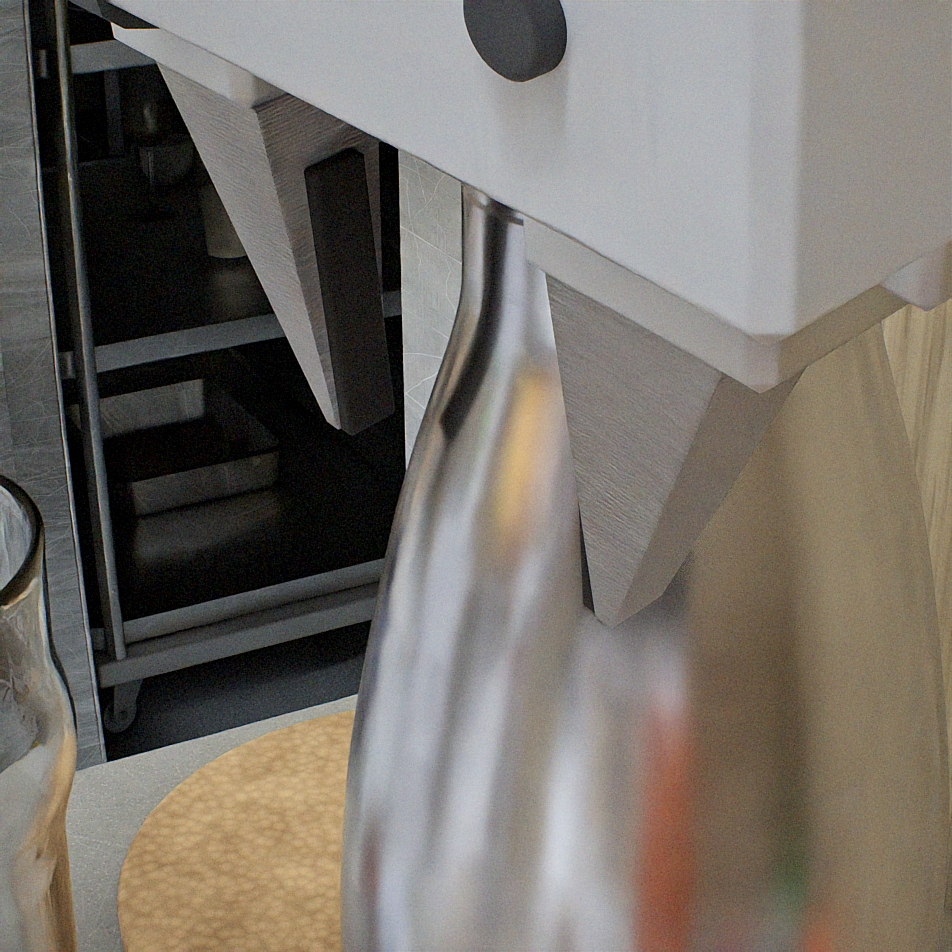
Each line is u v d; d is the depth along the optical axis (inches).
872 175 3.09
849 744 6.21
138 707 84.73
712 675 5.97
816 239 3.06
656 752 6.03
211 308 80.73
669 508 5.00
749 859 6.15
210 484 93.13
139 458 98.90
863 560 6.12
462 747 6.35
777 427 5.89
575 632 6.01
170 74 6.06
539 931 6.32
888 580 6.23
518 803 6.24
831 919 6.35
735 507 5.88
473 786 6.34
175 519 91.87
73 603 66.70
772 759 6.08
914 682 6.45
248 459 93.60
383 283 83.73
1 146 58.55
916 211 3.24
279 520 91.67
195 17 4.30
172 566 86.95
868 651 6.19
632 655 5.97
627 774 6.07
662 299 4.27
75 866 16.90
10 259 60.30
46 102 170.49
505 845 6.30
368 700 6.95
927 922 6.89
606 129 3.21
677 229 3.18
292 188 5.93
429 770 6.49
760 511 5.90
